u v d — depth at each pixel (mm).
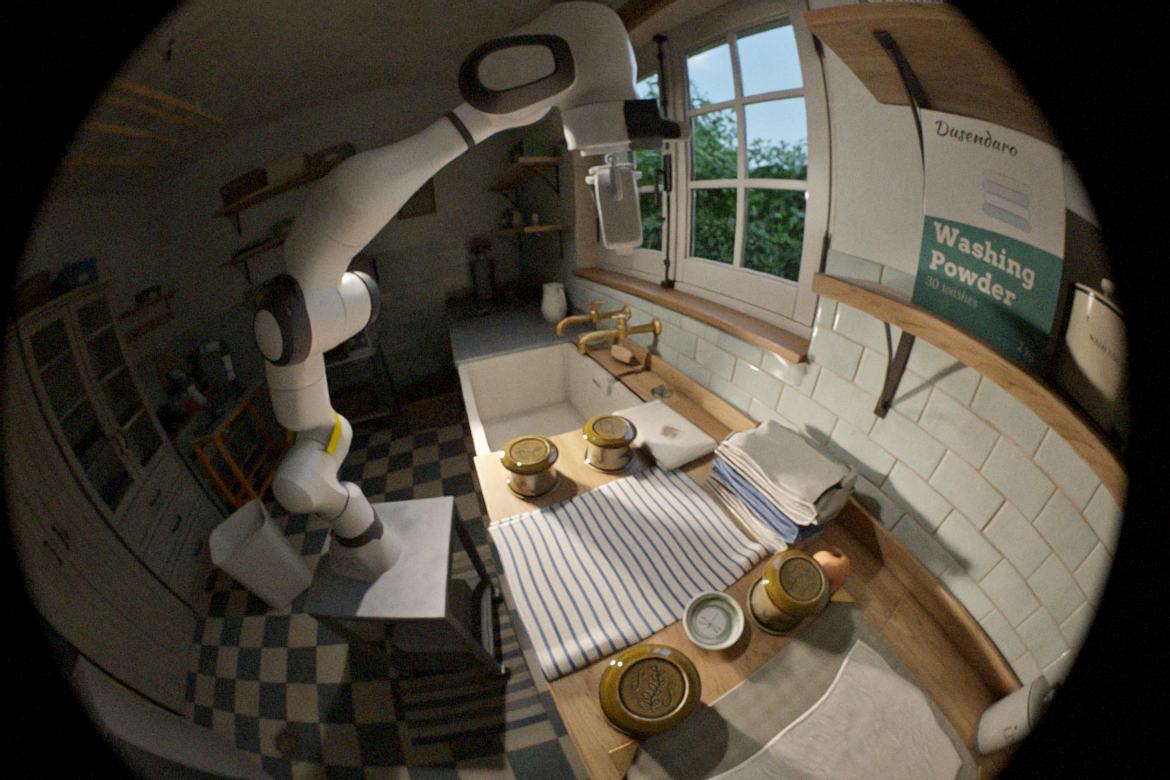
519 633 1130
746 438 526
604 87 193
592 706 299
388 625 1111
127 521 495
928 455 302
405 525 788
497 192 2082
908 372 325
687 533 528
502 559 507
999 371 95
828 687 236
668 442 711
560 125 1149
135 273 699
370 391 2217
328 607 549
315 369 417
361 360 2341
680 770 201
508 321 1680
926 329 166
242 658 731
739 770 180
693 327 851
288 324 275
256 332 268
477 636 931
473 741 719
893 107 145
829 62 182
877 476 410
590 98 202
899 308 190
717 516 550
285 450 2042
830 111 295
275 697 644
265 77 512
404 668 853
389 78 1166
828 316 458
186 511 1029
